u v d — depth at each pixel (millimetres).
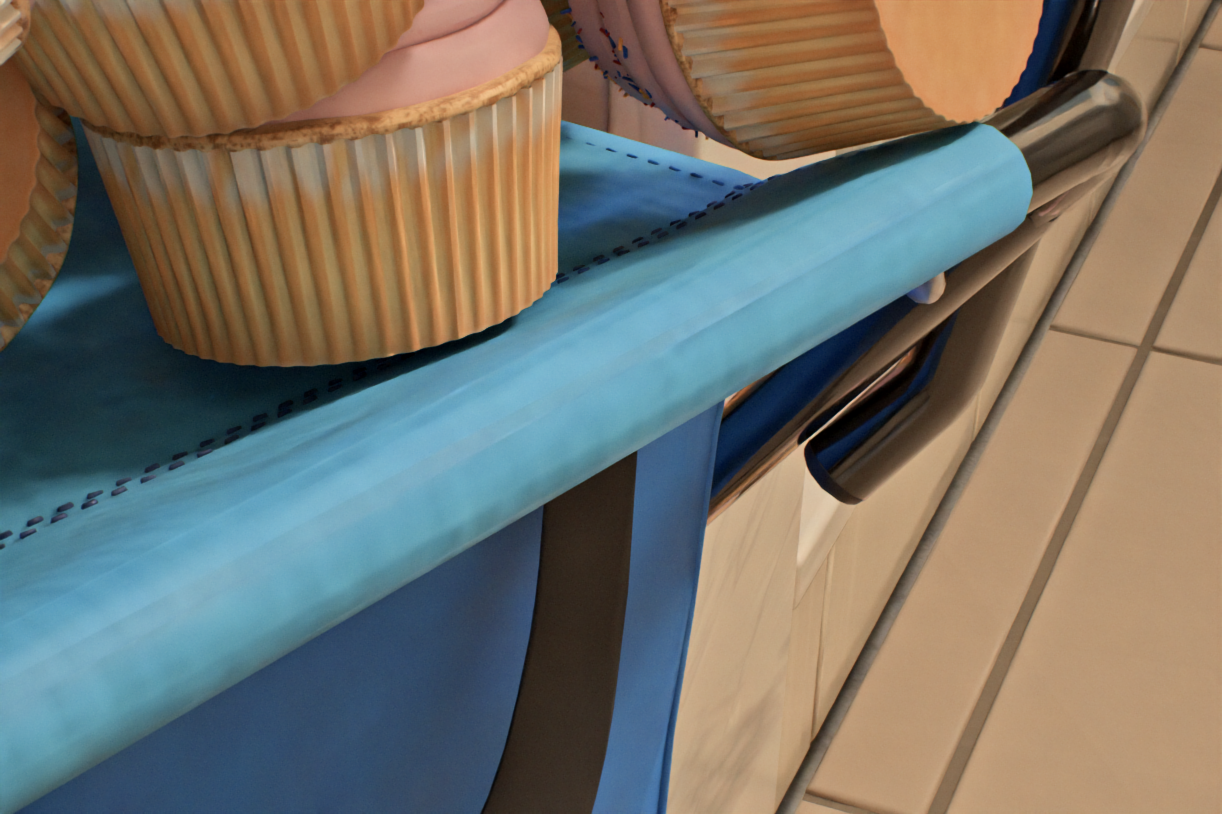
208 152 306
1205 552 927
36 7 274
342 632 370
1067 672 861
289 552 271
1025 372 1037
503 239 322
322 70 289
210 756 358
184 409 333
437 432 290
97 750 256
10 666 249
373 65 295
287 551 271
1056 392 1023
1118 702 848
